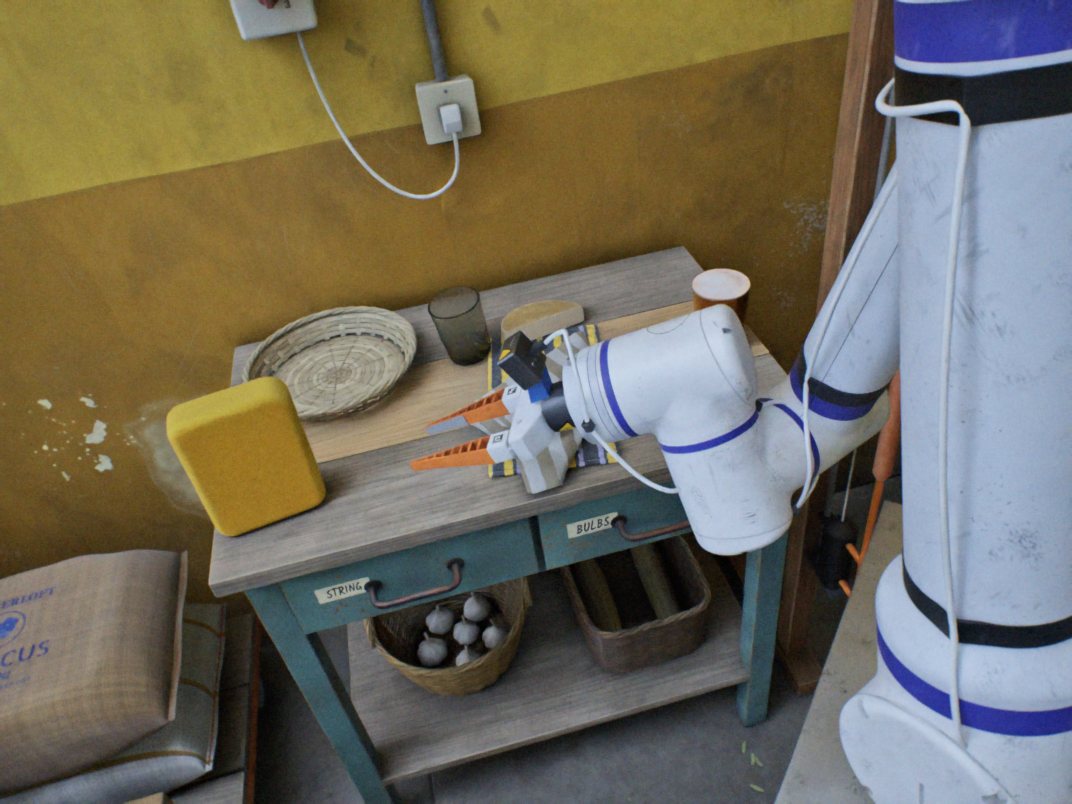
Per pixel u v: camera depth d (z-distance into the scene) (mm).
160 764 1301
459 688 1433
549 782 1530
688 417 740
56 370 1323
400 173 1258
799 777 818
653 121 1303
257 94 1141
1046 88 347
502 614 1602
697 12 1215
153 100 1115
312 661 1140
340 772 1594
